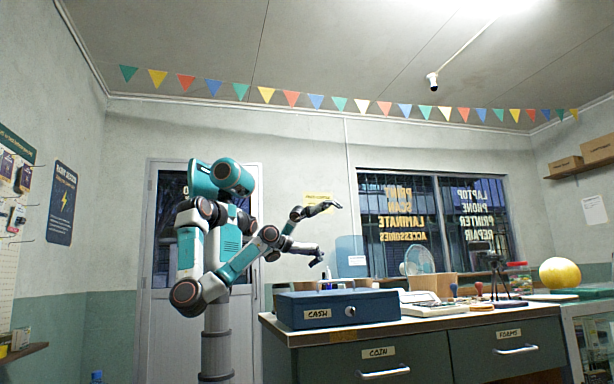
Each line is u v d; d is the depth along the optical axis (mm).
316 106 2579
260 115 3135
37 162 1684
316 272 2909
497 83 2973
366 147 3372
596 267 3310
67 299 2064
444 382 817
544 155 3890
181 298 940
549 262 1333
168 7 1962
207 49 2353
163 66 2511
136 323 2434
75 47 2103
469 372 843
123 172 2672
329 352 759
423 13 2112
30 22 1566
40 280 1729
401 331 813
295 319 787
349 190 3197
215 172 1308
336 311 816
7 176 1351
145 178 2707
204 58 2449
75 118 2145
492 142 3878
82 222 2303
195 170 1367
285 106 3212
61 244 1974
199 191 1359
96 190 2575
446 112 2866
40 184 1719
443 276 1267
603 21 2219
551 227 3792
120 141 2725
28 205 1470
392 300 861
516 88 3070
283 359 829
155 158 2768
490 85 3003
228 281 1001
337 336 767
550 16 2166
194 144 2891
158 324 2488
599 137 3103
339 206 1555
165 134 2843
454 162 3641
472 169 3689
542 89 3104
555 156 3758
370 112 3425
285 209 2973
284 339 767
